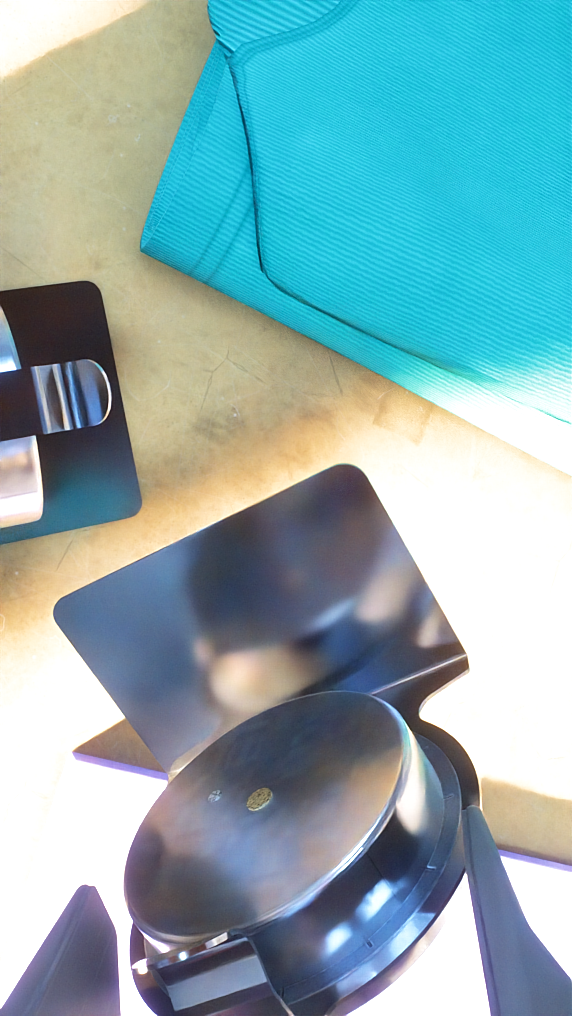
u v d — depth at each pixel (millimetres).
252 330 329
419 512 354
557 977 124
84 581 314
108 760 318
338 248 301
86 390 228
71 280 308
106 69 309
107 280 312
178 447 323
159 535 322
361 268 304
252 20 307
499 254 312
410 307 310
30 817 312
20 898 312
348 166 300
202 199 296
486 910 138
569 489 376
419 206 305
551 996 121
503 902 138
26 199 302
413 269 306
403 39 327
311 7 317
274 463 334
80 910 169
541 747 377
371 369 336
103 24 308
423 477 354
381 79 322
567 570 377
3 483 241
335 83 315
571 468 365
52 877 305
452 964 357
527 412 348
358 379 344
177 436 322
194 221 299
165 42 315
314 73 312
